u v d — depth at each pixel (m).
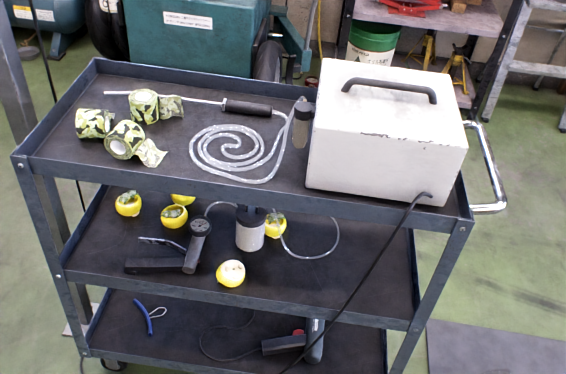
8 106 0.999
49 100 2.363
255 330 1.402
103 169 0.866
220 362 1.322
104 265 1.131
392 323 1.062
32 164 0.878
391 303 1.122
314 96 1.130
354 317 1.063
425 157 0.826
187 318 1.411
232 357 1.336
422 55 2.685
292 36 2.404
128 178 0.873
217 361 1.324
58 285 1.104
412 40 2.780
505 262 1.853
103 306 1.410
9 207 1.842
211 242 1.208
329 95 0.882
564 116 2.514
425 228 0.870
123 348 1.328
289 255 1.199
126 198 1.229
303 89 1.122
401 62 2.762
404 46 2.808
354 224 1.295
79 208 1.869
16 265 1.655
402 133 0.815
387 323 1.064
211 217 1.270
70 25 2.585
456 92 2.570
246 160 0.964
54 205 1.190
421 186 0.867
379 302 1.121
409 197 0.887
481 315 1.668
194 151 0.971
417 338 1.080
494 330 1.620
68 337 1.482
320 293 1.125
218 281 1.103
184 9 2.031
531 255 1.891
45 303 1.560
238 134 1.024
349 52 2.549
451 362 1.521
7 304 1.546
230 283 1.091
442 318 1.646
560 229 2.010
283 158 0.979
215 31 2.078
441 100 0.903
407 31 2.750
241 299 1.067
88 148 0.950
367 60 2.503
